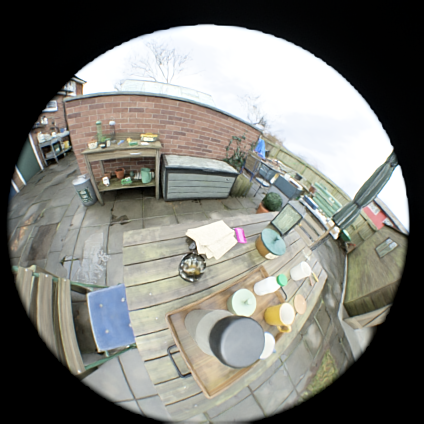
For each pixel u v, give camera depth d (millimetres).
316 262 633
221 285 389
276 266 513
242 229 620
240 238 569
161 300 301
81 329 401
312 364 493
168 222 1439
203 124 1425
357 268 1557
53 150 1251
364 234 2238
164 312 279
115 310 355
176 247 444
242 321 95
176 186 1539
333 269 1804
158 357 188
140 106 891
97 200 1282
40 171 1149
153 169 1725
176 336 232
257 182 2688
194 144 1662
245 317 101
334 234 1210
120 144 943
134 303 266
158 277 347
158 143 1180
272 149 5699
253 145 2036
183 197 1745
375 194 418
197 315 183
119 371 320
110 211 1261
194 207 1777
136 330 216
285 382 398
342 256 2451
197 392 127
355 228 2588
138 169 1598
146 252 391
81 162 993
